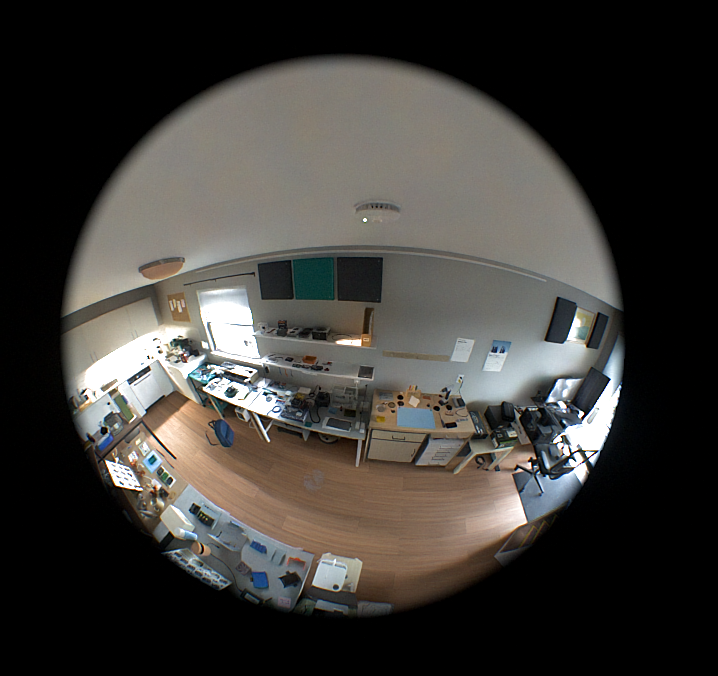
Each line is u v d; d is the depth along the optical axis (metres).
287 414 1.693
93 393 0.997
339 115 0.085
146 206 0.134
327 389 2.114
